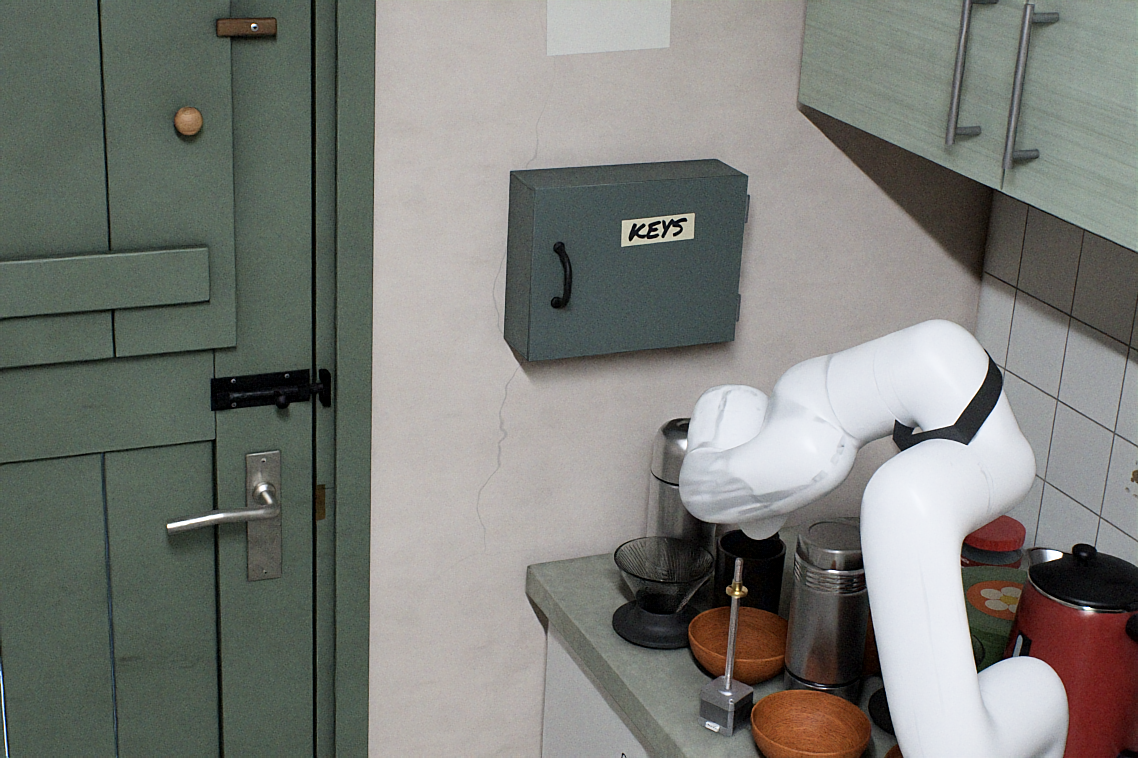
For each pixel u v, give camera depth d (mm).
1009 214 2263
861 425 1477
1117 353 2100
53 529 1987
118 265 1863
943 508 1347
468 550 2189
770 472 1498
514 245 2040
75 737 2088
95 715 2088
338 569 2114
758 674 1921
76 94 1802
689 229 2055
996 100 1754
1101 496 2152
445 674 2240
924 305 2326
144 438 1981
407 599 2180
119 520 2014
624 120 2066
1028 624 1763
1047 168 1692
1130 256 2063
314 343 2023
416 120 1968
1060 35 1656
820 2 2034
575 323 2041
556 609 2129
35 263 1829
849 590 1817
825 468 1482
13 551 1978
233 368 1992
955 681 1357
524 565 2228
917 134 1883
